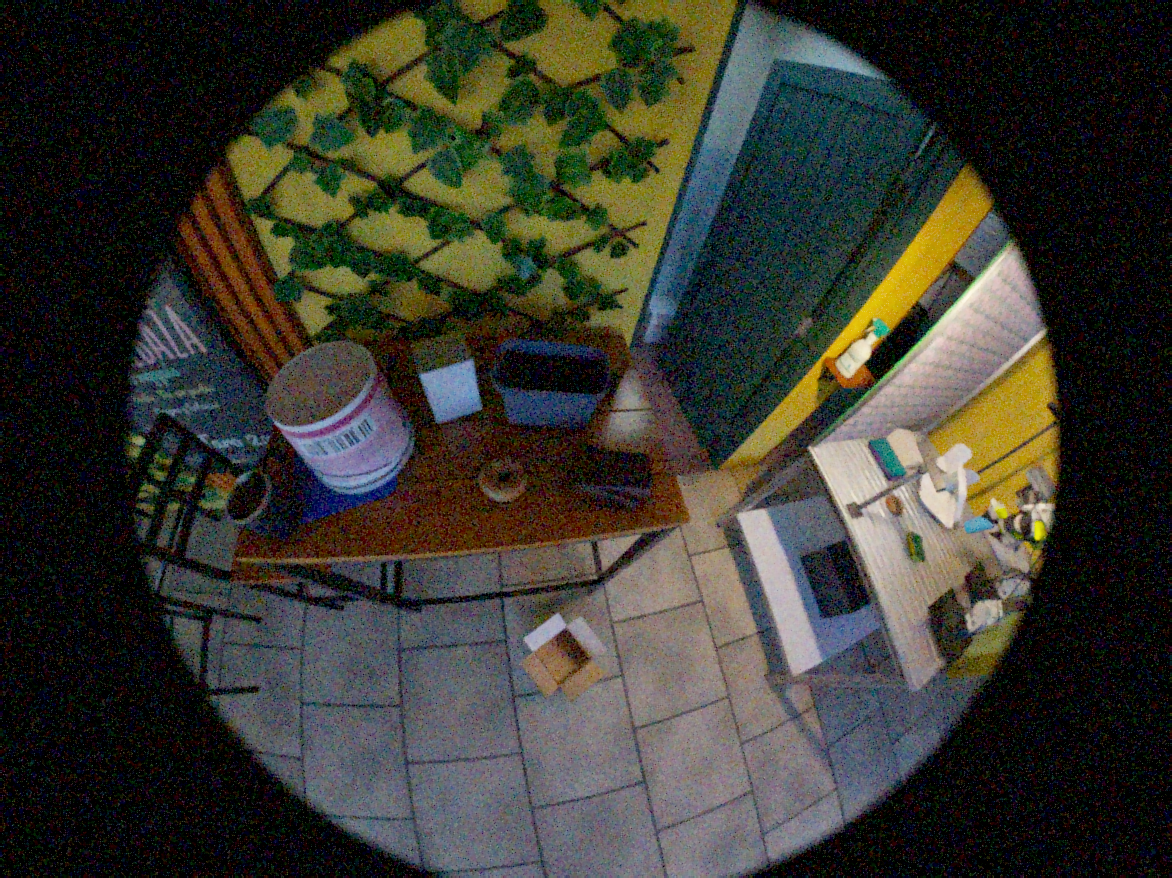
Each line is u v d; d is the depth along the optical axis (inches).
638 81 16.28
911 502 41.20
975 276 47.89
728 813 37.23
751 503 58.84
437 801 33.81
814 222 40.86
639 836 34.50
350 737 36.39
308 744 33.52
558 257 27.12
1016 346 31.21
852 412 36.93
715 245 63.67
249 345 25.32
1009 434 45.35
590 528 21.94
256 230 17.64
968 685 50.70
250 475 15.58
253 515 14.14
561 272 28.44
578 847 32.64
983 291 20.67
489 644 50.50
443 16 10.24
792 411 61.41
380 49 11.37
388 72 12.72
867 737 45.06
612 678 50.30
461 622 51.73
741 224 55.46
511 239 24.67
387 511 20.05
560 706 46.43
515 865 29.51
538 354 24.26
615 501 23.41
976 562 36.37
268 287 20.96
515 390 21.31
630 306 33.91
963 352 29.94
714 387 74.31
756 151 46.36
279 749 31.30
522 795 36.88
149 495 40.73
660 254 28.93
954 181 21.51
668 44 13.66
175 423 20.89
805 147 37.37
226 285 19.27
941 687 50.94
